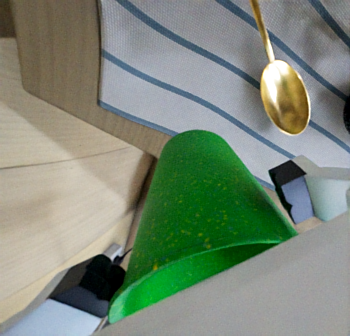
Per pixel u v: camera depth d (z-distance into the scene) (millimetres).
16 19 202
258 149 271
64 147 368
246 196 80
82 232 549
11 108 283
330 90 244
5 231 356
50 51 210
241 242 57
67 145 372
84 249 602
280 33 214
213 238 59
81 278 65
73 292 64
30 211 373
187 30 207
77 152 400
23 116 296
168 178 87
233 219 66
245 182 90
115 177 583
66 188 419
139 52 212
